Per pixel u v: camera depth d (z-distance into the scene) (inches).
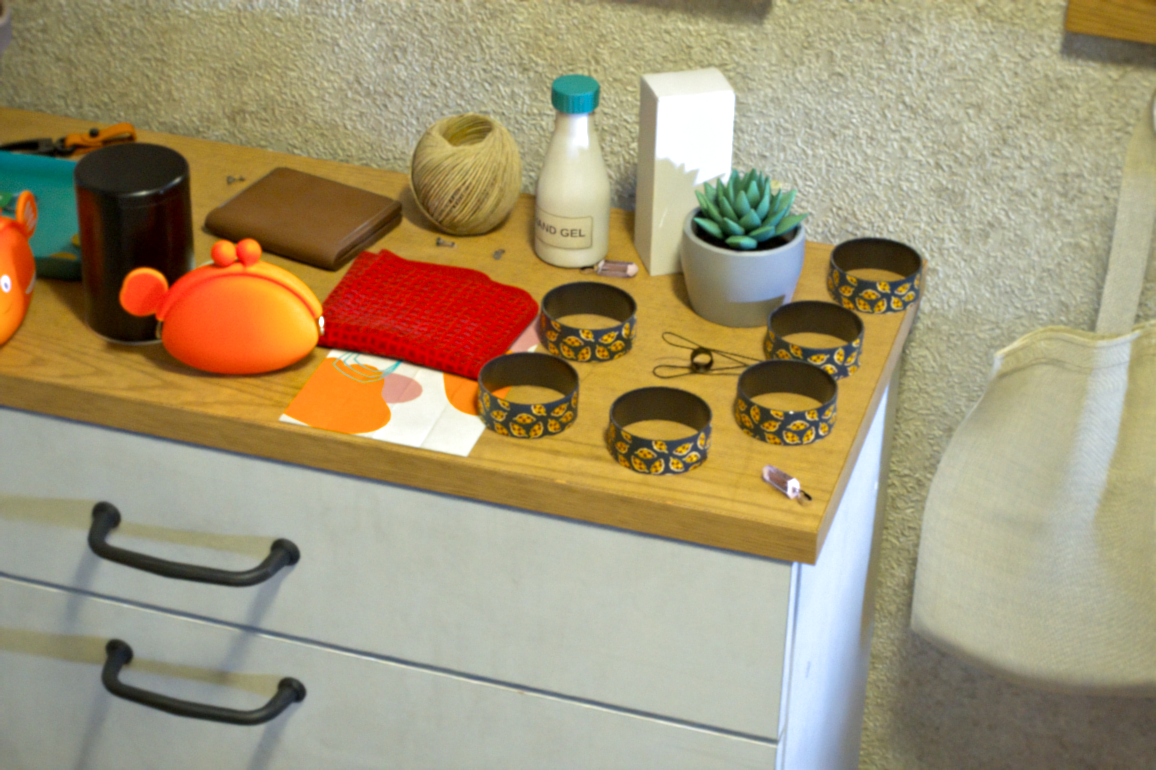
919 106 69.97
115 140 76.32
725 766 64.95
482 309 67.89
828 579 66.99
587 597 63.51
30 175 74.01
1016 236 71.08
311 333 64.98
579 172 69.30
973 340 73.17
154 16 75.92
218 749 70.11
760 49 70.54
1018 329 72.55
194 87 76.78
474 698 66.33
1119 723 78.42
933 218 71.58
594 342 66.17
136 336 66.61
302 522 65.05
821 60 70.15
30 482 67.18
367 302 68.01
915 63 69.36
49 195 73.45
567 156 69.18
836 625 70.20
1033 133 69.36
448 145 70.85
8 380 65.50
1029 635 73.45
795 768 67.39
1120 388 69.28
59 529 67.72
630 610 63.31
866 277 70.68
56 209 72.75
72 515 67.32
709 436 62.57
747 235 67.42
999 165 70.15
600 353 66.39
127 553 65.15
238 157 75.92
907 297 69.02
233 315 64.18
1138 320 71.27
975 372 73.68
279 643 67.42
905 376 74.45
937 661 79.30
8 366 65.75
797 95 70.91
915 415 75.02
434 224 72.19
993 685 79.13
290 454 63.94
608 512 61.88
